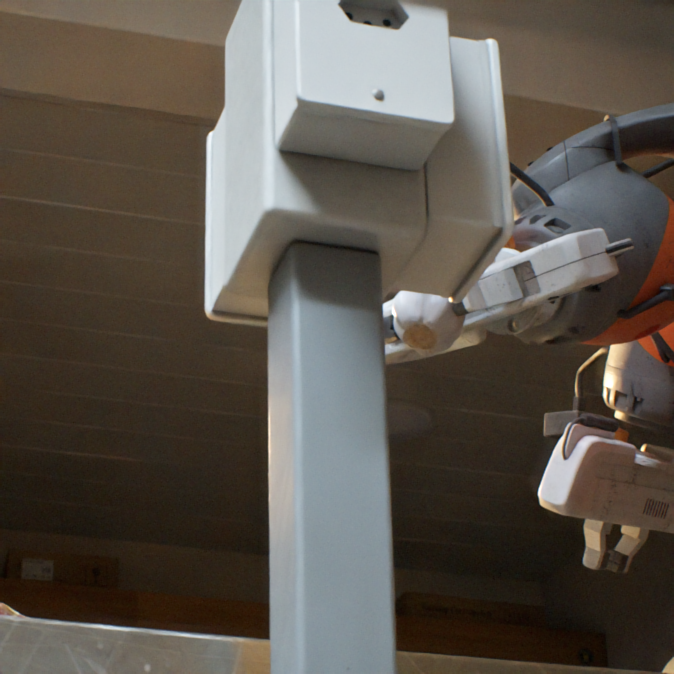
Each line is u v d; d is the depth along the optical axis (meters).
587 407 5.196
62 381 5.070
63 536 6.115
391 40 0.807
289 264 0.820
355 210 0.816
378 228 0.817
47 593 5.503
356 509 0.768
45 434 5.391
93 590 5.546
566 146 1.351
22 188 4.170
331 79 0.788
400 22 0.824
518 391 5.106
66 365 4.981
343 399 0.791
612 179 1.336
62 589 5.521
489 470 5.609
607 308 1.288
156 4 3.264
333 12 0.805
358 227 0.815
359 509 0.768
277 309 0.832
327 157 0.823
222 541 6.163
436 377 5.030
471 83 0.873
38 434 5.391
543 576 6.456
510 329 1.265
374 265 0.826
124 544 6.159
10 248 4.415
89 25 3.211
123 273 4.522
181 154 4.039
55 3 3.207
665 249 1.325
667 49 0.206
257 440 5.419
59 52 3.283
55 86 3.378
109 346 4.878
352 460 0.778
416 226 0.821
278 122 0.816
